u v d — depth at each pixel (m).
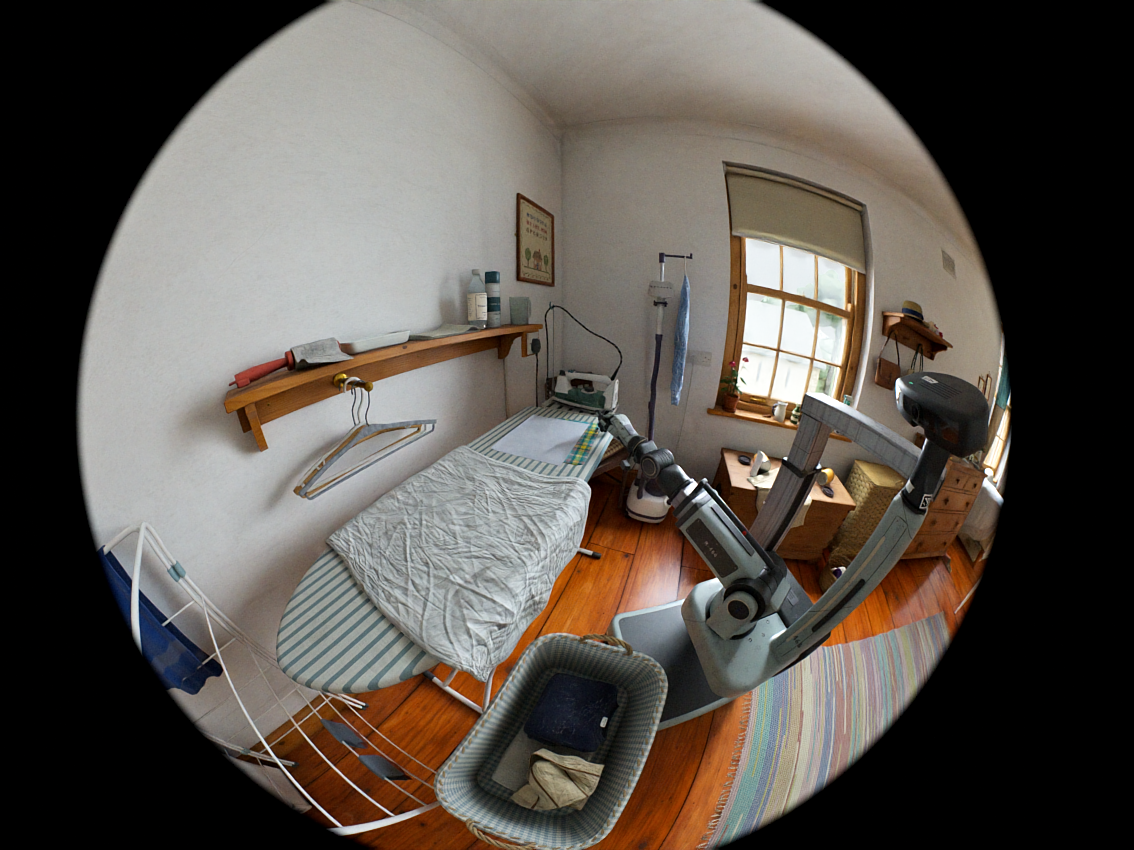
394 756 0.267
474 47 0.314
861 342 0.817
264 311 0.320
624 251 1.357
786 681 0.387
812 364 1.091
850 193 0.417
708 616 0.444
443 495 0.547
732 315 1.271
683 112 0.688
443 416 0.910
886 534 0.136
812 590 0.752
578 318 1.649
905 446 0.161
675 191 1.062
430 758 0.307
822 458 1.117
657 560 1.253
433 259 0.714
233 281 0.229
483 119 0.626
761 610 0.313
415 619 0.272
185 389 0.175
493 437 0.819
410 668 0.206
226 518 0.262
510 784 0.142
